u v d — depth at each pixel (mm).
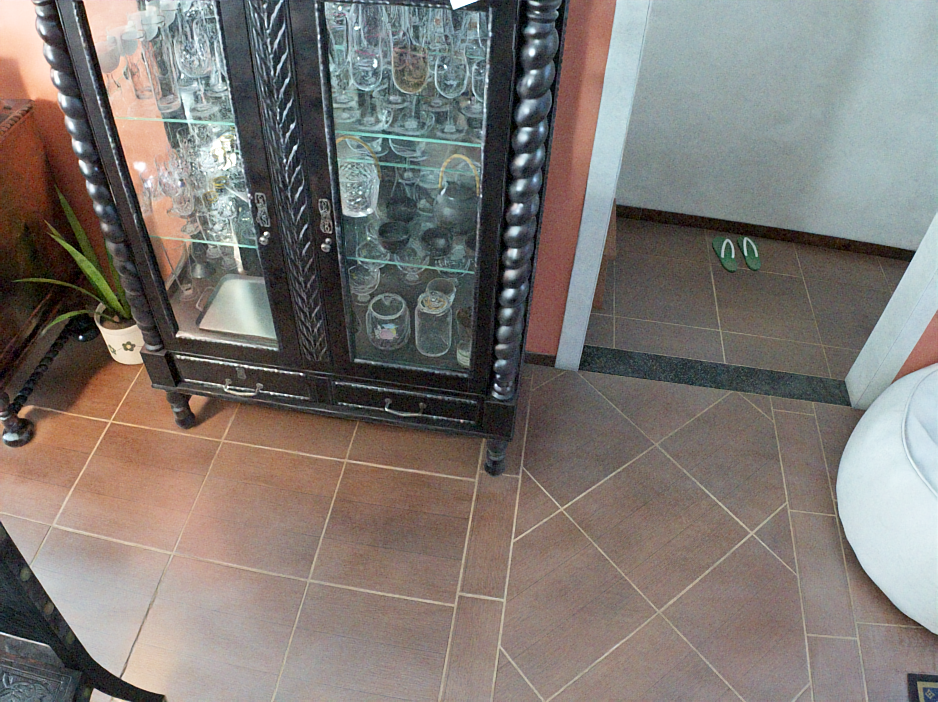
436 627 1908
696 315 2816
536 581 2014
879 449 1962
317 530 2100
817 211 3063
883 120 2699
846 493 2073
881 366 2335
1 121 1886
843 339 2756
